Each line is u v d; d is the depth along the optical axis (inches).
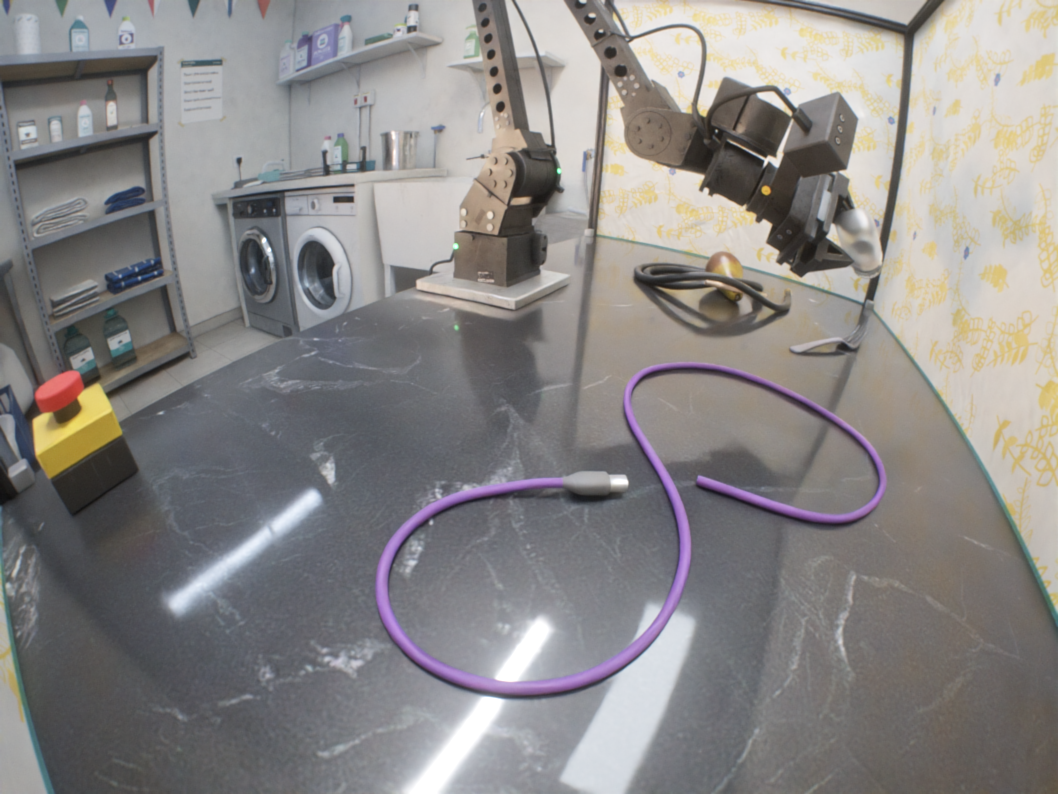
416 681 5.89
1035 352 8.46
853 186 28.23
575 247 36.19
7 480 6.54
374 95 77.23
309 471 10.01
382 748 4.80
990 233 11.75
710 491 10.25
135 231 66.61
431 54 67.35
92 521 7.11
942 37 13.39
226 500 8.74
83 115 39.35
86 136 40.26
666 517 9.46
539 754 4.98
